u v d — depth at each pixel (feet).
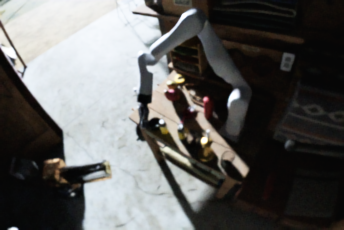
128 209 3.316
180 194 3.410
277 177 1.976
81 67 10.948
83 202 3.668
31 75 11.585
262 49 2.495
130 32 13.321
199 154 2.331
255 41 2.608
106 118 6.903
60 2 31.665
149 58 2.734
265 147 2.764
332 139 0.844
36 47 15.999
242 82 2.122
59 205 3.555
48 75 11.058
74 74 10.449
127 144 5.541
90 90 8.792
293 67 2.155
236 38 2.893
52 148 5.869
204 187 3.367
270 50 2.377
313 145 0.730
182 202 3.161
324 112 0.955
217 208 2.637
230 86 3.299
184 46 3.383
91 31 15.564
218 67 2.075
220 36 3.152
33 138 5.277
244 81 2.112
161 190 3.691
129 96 7.749
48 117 6.189
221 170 1.952
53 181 3.442
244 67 2.995
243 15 1.955
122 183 4.177
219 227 2.099
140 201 3.501
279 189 1.710
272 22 1.703
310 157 1.841
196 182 3.599
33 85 10.391
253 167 2.499
